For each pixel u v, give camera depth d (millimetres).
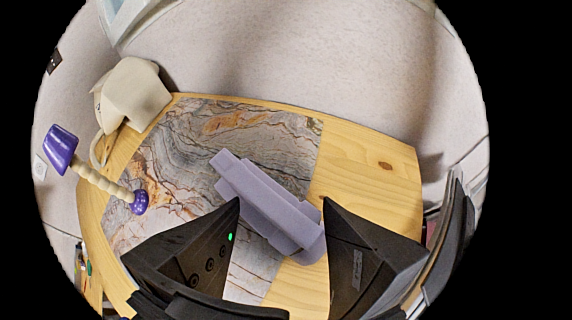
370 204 120
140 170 180
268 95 261
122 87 181
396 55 90
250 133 192
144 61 202
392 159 144
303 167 155
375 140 165
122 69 170
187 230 50
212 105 242
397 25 58
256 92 267
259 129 194
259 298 81
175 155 187
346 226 52
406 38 62
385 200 117
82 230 100
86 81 177
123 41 206
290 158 164
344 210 64
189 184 158
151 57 261
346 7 80
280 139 181
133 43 218
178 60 253
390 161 143
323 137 179
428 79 74
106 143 262
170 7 127
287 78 213
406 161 136
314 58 164
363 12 74
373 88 151
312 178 150
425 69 69
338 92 191
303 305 73
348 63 144
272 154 170
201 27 169
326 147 170
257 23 146
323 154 165
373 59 118
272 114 209
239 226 127
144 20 147
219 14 143
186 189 155
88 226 111
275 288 89
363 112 193
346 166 151
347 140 172
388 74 119
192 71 273
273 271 98
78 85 146
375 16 69
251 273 98
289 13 119
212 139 194
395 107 148
